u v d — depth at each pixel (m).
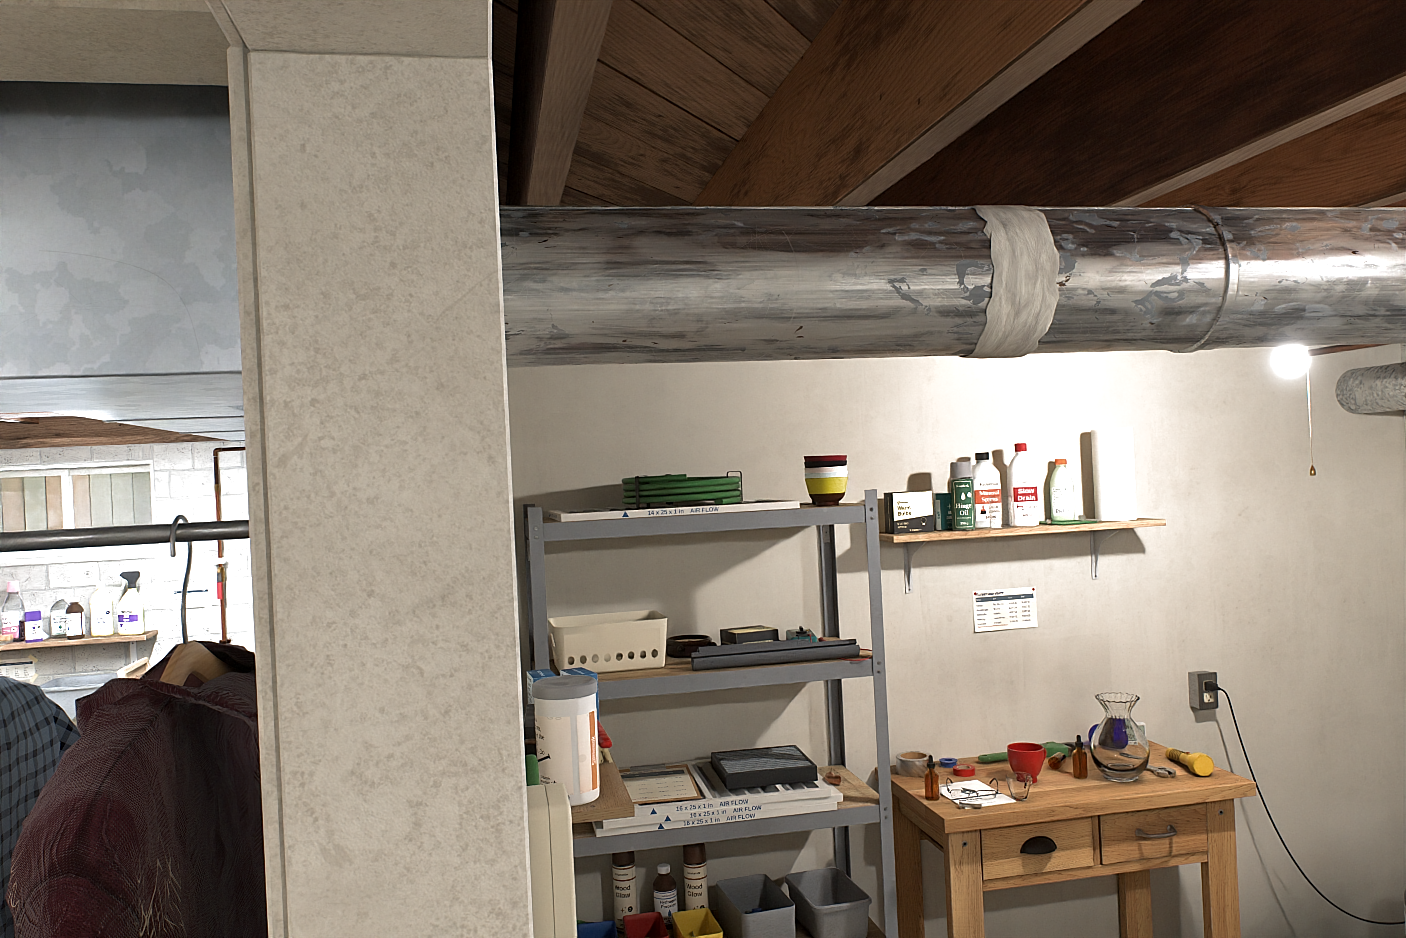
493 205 0.557
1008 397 3.319
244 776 0.960
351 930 0.539
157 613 4.611
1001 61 0.966
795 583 3.178
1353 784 3.545
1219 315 1.092
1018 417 3.325
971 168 1.928
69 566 4.543
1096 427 3.376
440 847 0.548
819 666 2.766
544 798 0.863
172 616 4.622
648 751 3.086
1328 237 1.108
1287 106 1.175
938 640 3.264
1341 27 1.098
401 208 0.548
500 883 0.554
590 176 2.128
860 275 1.003
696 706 3.115
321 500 0.539
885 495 3.146
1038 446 3.337
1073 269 1.044
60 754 1.054
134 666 4.235
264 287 0.534
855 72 1.332
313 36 0.523
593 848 2.646
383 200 0.546
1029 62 0.945
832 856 3.191
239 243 0.539
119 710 0.730
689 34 1.455
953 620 3.275
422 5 0.495
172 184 0.806
